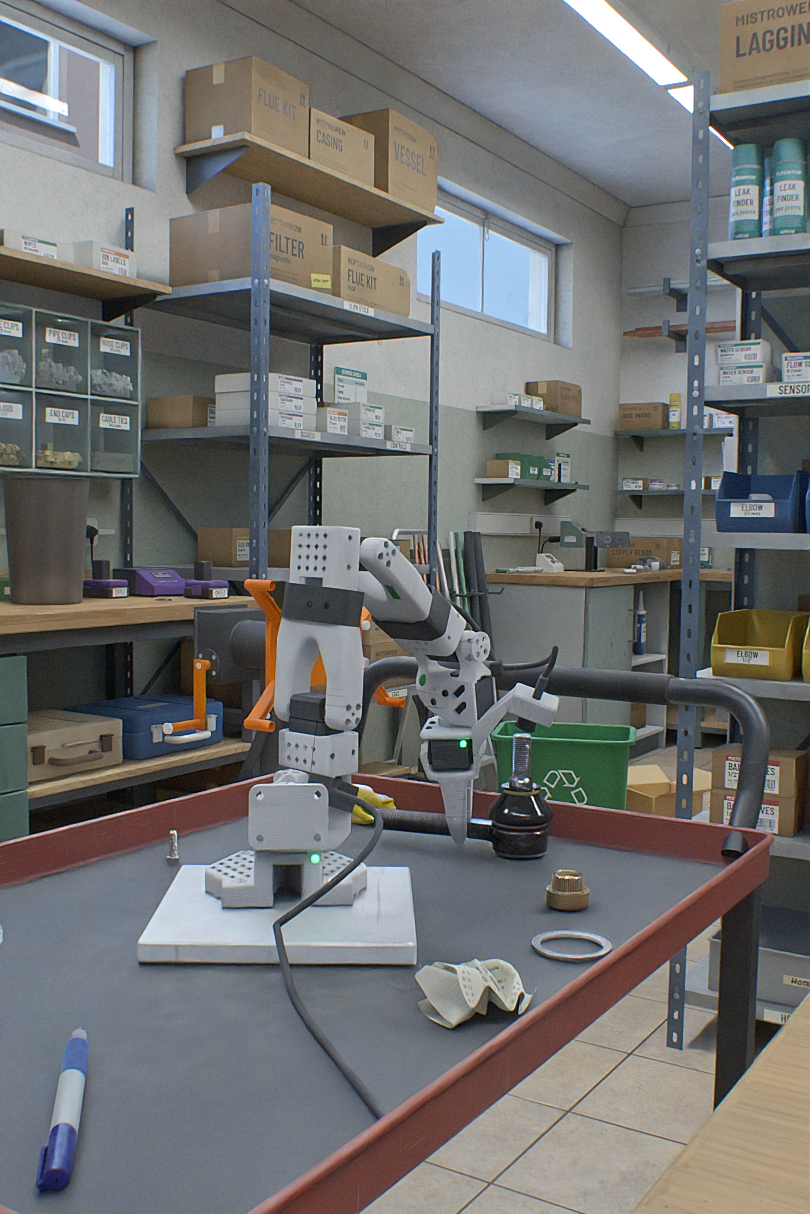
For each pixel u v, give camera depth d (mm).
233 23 3891
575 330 6201
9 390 3085
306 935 735
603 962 652
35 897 850
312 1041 618
